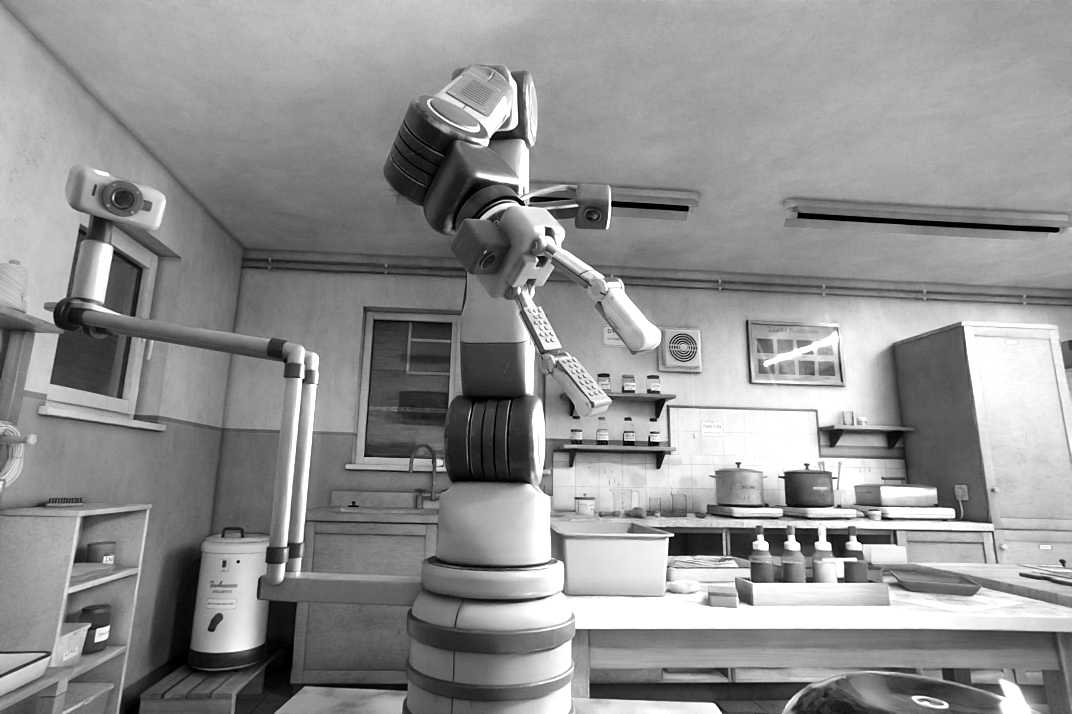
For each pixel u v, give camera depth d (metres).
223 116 2.470
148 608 2.901
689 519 3.205
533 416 0.606
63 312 0.678
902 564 1.909
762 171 2.819
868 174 2.819
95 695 2.104
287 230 3.639
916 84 2.177
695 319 4.115
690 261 4.009
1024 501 3.386
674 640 1.350
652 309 4.105
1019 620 1.372
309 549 3.021
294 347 0.677
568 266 0.334
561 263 0.338
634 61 2.094
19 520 1.946
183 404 3.188
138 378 2.911
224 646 2.887
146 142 2.679
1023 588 1.650
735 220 3.359
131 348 2.893
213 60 2.130
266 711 2.812
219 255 3.570
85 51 2.101
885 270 4.083
